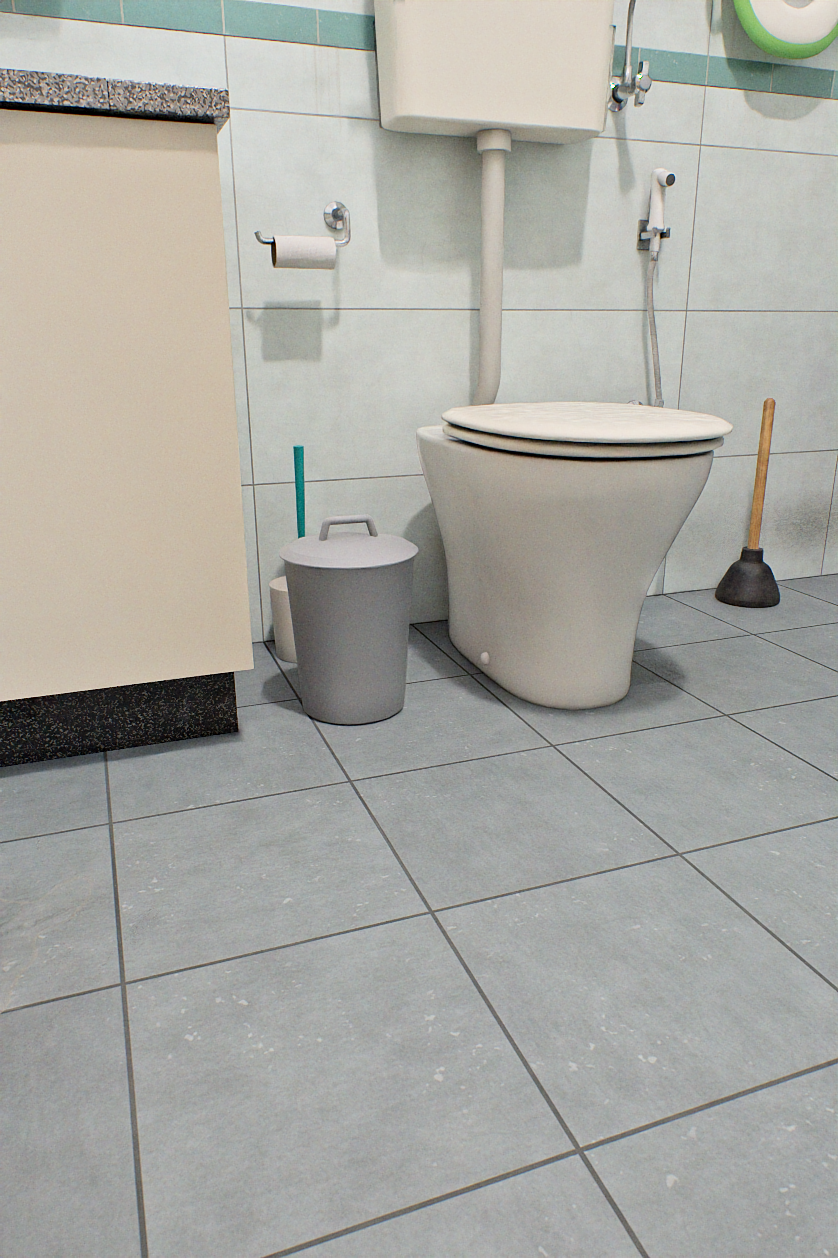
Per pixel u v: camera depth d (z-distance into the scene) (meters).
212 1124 0.669
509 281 1.673
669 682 1.508
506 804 1.121
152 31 1.361
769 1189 0.617
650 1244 0.580
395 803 1.124
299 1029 0.760
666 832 1.057
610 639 1.363
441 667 1.579
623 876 0.972
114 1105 0.686
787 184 1.816
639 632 1.759
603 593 1.308
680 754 1.252
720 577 2.056
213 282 1.068
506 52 1.424
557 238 1.681
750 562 1.924
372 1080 0.708
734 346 1.886
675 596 1.997
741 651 1.653
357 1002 0.791
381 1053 0.735
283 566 1.684
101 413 1.068
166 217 1.030
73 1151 0.648
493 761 1.233
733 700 1.434
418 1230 0.590
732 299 1.850
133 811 1.108
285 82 1.445
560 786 1.165
